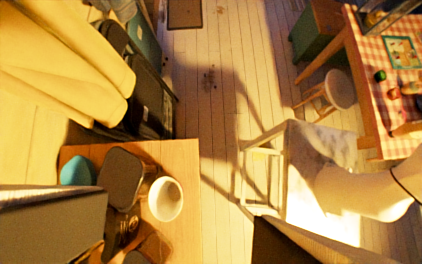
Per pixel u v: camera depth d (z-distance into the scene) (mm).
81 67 253
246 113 1381
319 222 497
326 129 556
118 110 409
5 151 261
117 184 275
